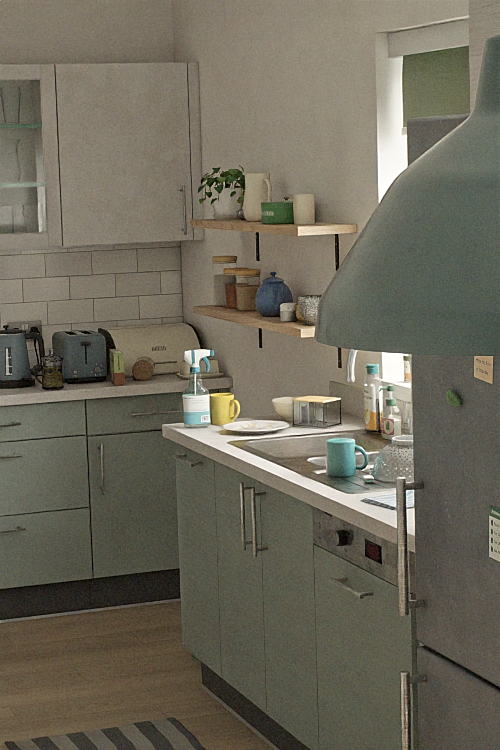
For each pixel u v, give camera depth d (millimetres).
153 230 6978
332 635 4521
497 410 3352
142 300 7328
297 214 5702
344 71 5613
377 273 1334
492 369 3357
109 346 7023
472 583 3507
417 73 5284
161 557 6872
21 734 5402
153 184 6957
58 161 6813
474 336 1264
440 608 3656
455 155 1350
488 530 3424
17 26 7031
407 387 5291
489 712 3477
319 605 4592
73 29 7112
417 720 4087
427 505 3679
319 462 4960
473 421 3451
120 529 6800
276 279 6030
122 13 7177
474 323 1265
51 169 6805
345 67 5603
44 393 6595
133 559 6832
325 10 5723
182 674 5984
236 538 5188
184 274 7349
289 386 6284
